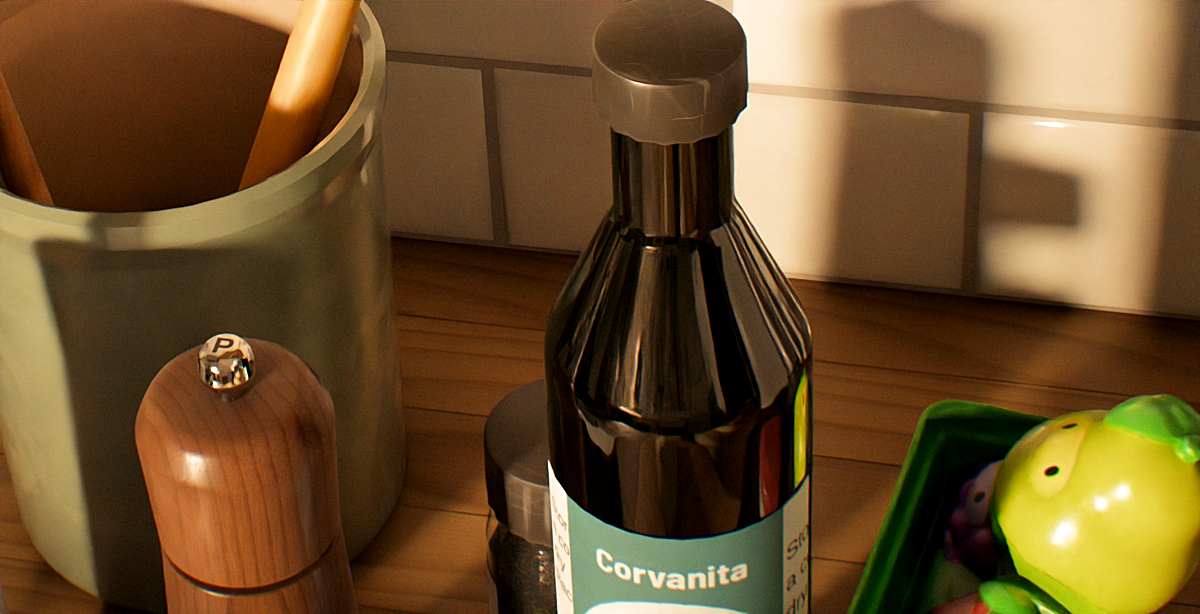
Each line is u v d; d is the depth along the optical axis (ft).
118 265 2.623
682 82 2.087
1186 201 3.031
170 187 3.070
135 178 3.054
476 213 3.282
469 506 3.005
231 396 2.366
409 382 3.153
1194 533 2.519
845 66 3.037
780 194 3.159
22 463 2.891
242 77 2.977
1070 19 2.938
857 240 3.171
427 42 3.153
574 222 3.251
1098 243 3.091
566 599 2.410
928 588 2.713
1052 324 3.142
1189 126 2.984
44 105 2.947
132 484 2.796
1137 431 2.509
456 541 2.968
